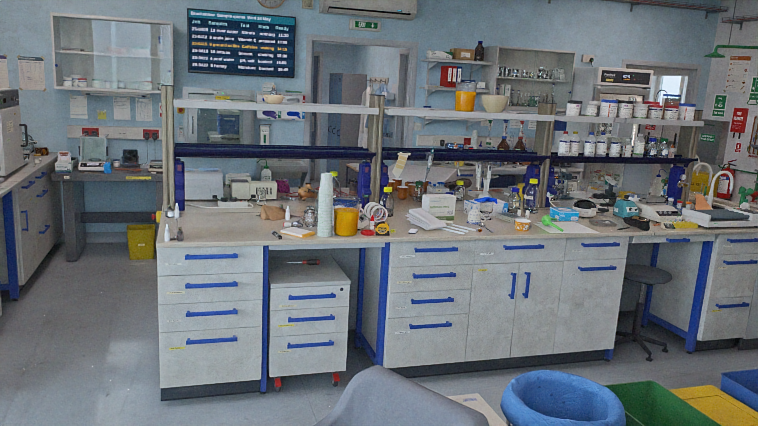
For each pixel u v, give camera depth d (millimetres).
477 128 7105
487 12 6837
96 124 5960
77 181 5648
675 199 4767
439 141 6938
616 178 7106
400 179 4791
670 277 4125
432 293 3551
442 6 6677
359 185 4066
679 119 4582
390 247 3448
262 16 6113
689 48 7686
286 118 6385
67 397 3300
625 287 4606
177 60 6042
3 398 3257
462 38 6820
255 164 6475
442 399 1658
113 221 5921
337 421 1803
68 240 5515
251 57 6168
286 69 6289
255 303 3263
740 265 4175
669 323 4476
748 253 4172
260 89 6324
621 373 3933
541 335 3833
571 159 4365
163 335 3161
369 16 6399
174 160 3637
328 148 3953
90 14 5743
